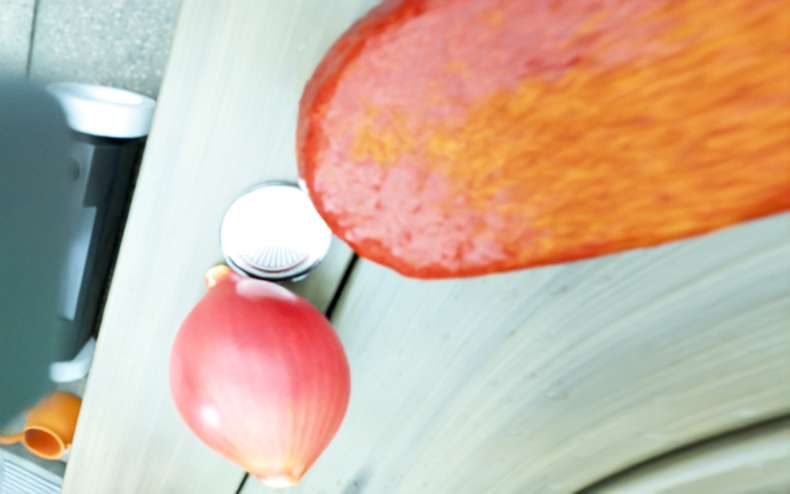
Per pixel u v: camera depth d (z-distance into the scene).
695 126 0.134
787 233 0.182
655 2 0.129
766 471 0.206
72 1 0.991
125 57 0.991
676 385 0.201
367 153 0.153
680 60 0.131
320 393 0.190
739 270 0.186
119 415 0.316
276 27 0.200
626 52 0.132
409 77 0.142
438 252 0.156
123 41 0.980
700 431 0.205
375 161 0.153
